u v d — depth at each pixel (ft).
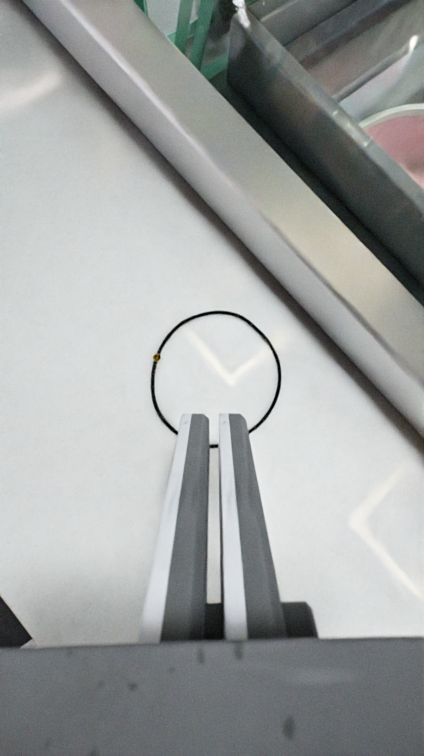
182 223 0.470
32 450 0.389
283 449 0.423
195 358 0.433
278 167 0.398
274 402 0.427
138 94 0.420
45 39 0.505
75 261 0.441
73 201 0.458
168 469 0.402
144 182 0.476
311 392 0.442
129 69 0.404
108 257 0.448
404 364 0.367
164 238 0.463
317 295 0.405
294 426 0.430
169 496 0.193
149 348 0.429
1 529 0.370
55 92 0.489
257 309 0.457
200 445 0.245
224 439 0.254
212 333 0.443
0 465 0.382
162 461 0.403
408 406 0.414
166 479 0.400
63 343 0.418
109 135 0.485
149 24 0.418
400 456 0.439
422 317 0.380
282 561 0.396
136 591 0.373
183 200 0.478
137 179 0.476
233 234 0.476
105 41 0.407
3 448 0.386
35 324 0.419
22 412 0.396
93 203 0.461
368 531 0.415
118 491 0.391
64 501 0.382
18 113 0.475
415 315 0.379
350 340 0.416
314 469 0.422
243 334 0.448
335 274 0.378
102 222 0.457
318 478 0.421
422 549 0.418
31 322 0.419
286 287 0.454
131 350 0.426
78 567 0.371
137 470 0.398
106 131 0.486
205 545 0.168
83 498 0.385
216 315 0.449
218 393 0.428
